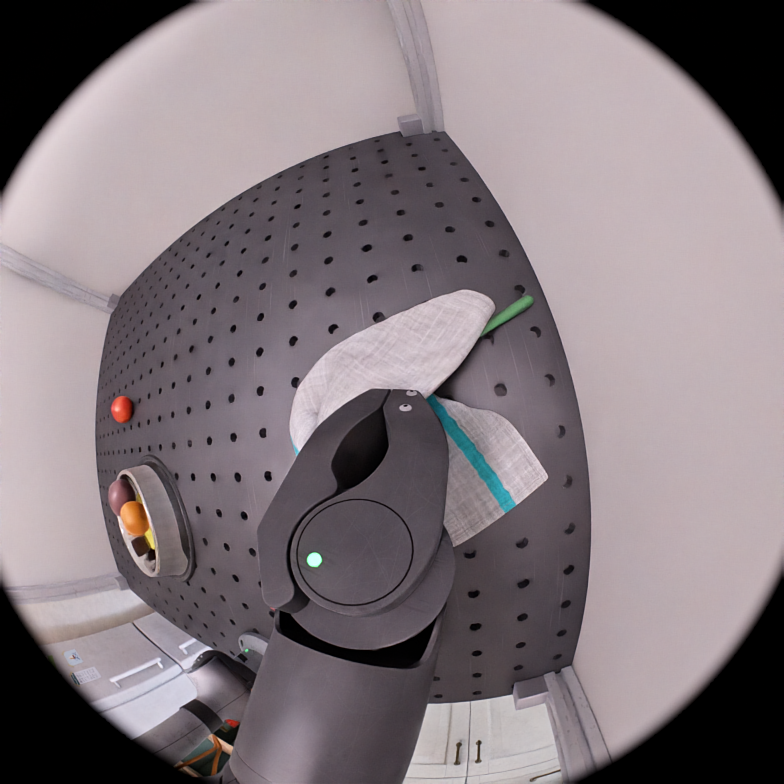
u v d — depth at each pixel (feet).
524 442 0.699
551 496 0.652
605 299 0.436
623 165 0.198
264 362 0.949
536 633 0.546
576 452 0.656
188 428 1.006
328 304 0.926
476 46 0.247
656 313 0.283
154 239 1.314
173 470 1.000
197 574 0.879
